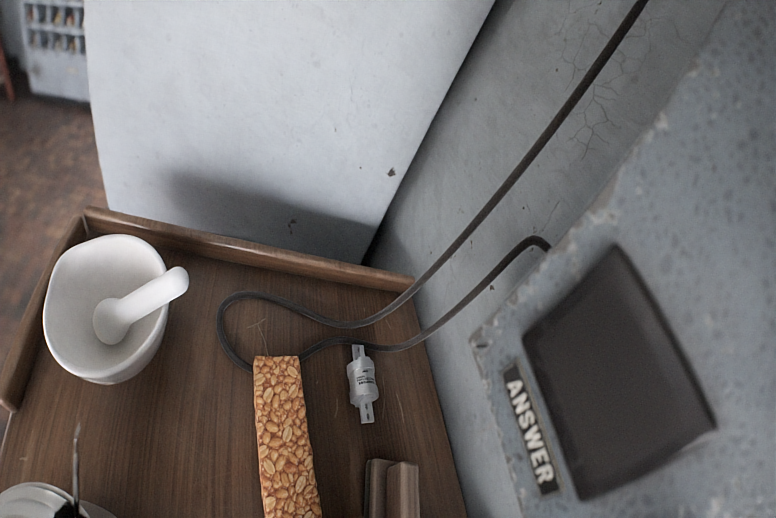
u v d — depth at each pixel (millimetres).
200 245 234
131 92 214
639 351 58
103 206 947
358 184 393
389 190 414
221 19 209
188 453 151
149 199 307
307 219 412
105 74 188
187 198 328
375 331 311
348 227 444
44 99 921
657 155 61
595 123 174
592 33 172
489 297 263
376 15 249
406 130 352
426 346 343
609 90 161
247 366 208
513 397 103
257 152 319
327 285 313
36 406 91
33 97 862
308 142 331
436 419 281
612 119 160
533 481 87
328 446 211
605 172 166
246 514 149
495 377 115
